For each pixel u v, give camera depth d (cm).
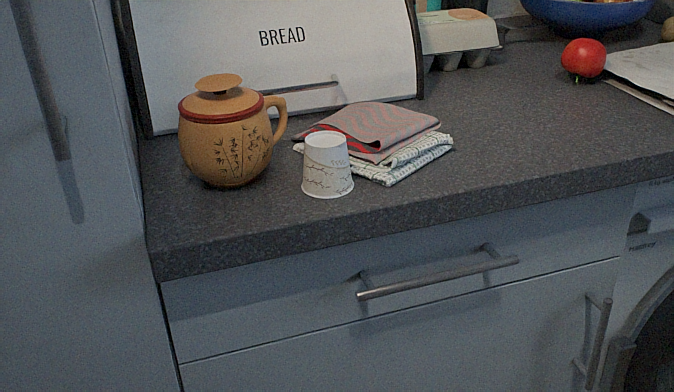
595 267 86.1
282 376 76.2
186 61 78.1
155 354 68.4
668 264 98.6
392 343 79.9
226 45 79.5
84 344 64.8
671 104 83.7
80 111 53.7
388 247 72.2
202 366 71.3
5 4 48.1
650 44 110.6
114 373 67.8
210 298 67.3
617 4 102.5
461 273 71.9
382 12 85.8
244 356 72.7
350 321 75.7
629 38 113.9
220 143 63.1
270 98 70.8
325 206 64.3
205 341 69.8
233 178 65.6
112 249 60.8
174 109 78.7
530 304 85.2
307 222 62.0
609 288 89.3
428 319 80.0
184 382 71.6
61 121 52.0
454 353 84.8
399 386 84.2
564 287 85.9
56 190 56.2
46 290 60.5
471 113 84.9
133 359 67.7
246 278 67.6
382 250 72.1
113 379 68.1
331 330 75.3
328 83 80.0
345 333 76.3
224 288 67.3
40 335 62.6
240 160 64.5
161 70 77.3
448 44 95.7
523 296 83.9
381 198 65.6
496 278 80.6
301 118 84.3
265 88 81.5
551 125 81.0
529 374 92.6
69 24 50.2
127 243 61.0
